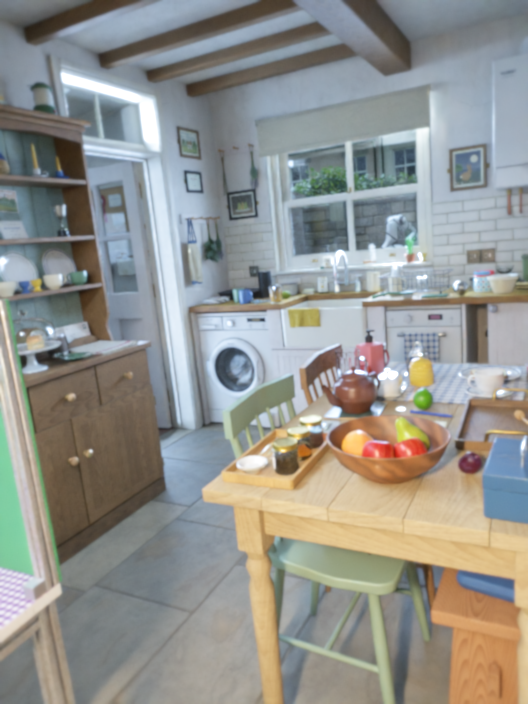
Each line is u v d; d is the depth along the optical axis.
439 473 1.264
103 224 4.006
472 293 3.212
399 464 1.141
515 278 3.040
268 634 1.391
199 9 2.712
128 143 3.585
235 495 1.259
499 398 1.740
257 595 1.367
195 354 4.073
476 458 1.220
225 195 4.319
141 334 4.064
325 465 1.368
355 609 1.963
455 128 3.474
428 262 3.704
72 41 2.958
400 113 3.543
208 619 1.984
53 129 2.640
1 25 2.615
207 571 2.279
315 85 3.811
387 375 1.903
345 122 3.713
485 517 1.058
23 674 1.804
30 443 0.993
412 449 1.189
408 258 3.773
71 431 2.464
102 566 2.390
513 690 1.310
